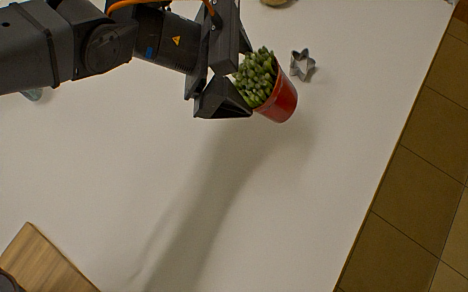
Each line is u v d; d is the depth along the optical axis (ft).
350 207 1.981
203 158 2.116
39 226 2.005
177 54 1.451
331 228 1.943
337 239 1.921
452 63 5.298
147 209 2.018
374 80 2.264
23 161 2.150
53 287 1.829
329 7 2.485
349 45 2.366
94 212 2.023
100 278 1.893
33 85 1.043
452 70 5.256
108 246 1.952
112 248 1.947
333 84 2.264
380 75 2.276
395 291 4.211
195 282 1.869
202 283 1.866
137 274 1.894
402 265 4.311
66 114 2.255
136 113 2.240
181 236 1.957
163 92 2.288
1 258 1.891
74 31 1.081
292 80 2.286
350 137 2.131
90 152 2.156
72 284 1.831
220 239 1.944
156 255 1.925
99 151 2.156
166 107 2.248
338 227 1.944
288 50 2.369
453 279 4.235
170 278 1.881
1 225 2.015
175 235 1.960
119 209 2.024
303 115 2.194
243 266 1.889
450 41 5.439
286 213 1.982
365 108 2.196
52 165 2.134
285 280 1.857
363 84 2.257
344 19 2.444
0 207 2.053
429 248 4.370
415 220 4.497
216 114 1.637
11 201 2.063
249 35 2.424
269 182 2.049
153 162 2.118
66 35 1.058
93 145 2.172
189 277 1.879
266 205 2.002
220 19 1.315
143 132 2.191
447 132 4.908
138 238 1.961
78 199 2.053
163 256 1.922
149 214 2.007
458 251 4.346
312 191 2.021
